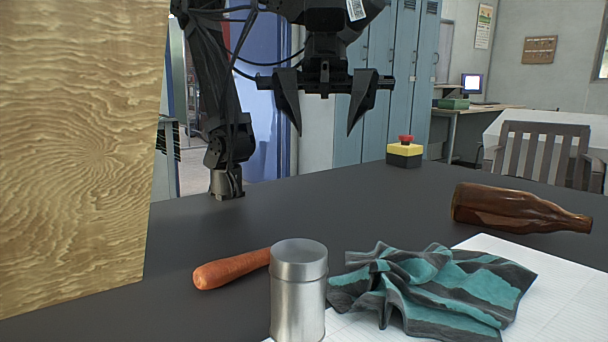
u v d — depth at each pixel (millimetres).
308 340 332
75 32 332
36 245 364
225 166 719
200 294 412
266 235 567
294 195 757
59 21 323
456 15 4275
